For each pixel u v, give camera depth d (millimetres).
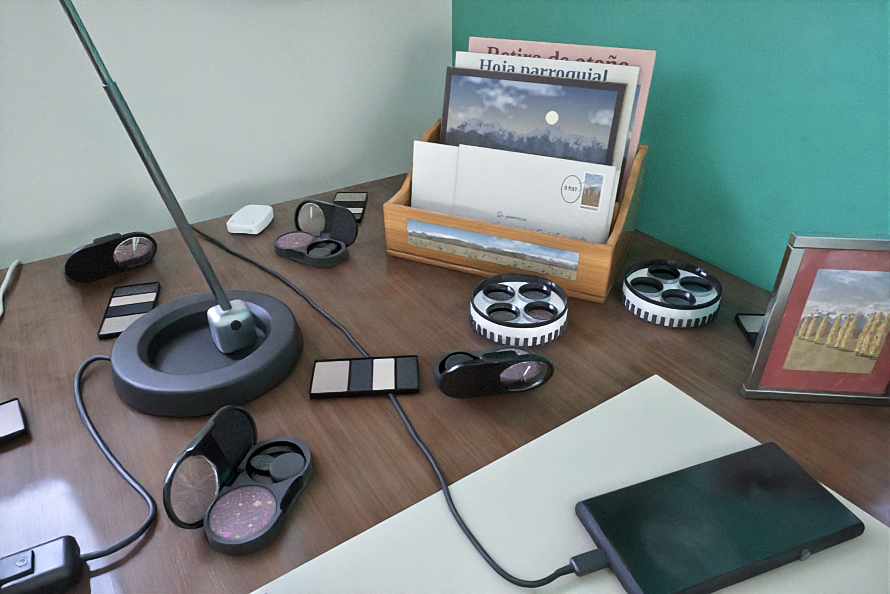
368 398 489
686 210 707
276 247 687
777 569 357
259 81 847
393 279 646
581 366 521
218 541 366
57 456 439
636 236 727
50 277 654
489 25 897
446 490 403
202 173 859
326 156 952
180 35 769
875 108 518
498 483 412
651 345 546
